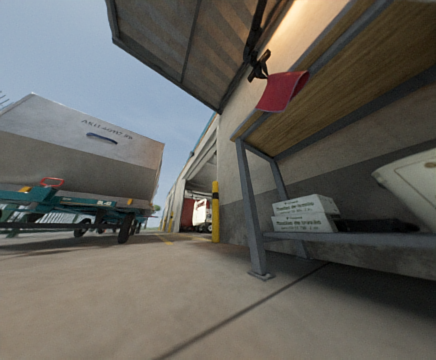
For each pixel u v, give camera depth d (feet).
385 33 1.187
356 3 1.029
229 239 4.479
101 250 2.913
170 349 0.532
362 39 1.225
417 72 1.482
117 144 4.852
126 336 0.595
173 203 20.614
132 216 4.537
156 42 5.765
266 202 3.385
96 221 4.189
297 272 1.473
